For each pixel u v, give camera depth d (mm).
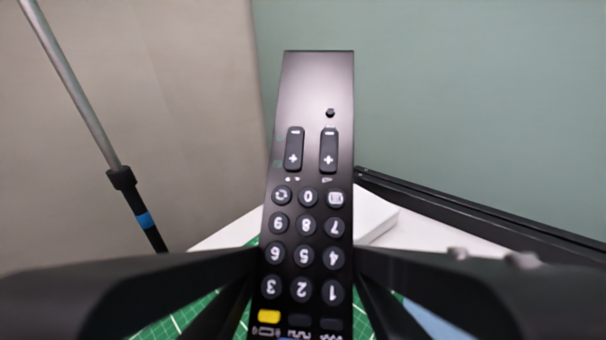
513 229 306
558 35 358
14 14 412
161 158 696
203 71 711
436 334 207
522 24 378
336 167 96
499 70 420
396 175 656
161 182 719
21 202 494
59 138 508
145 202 700
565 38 354
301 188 96
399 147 615
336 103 109
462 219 344
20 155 471
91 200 591
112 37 523
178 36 627
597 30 332
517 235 303
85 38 491
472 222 336
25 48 433
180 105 690
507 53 404
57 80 478
